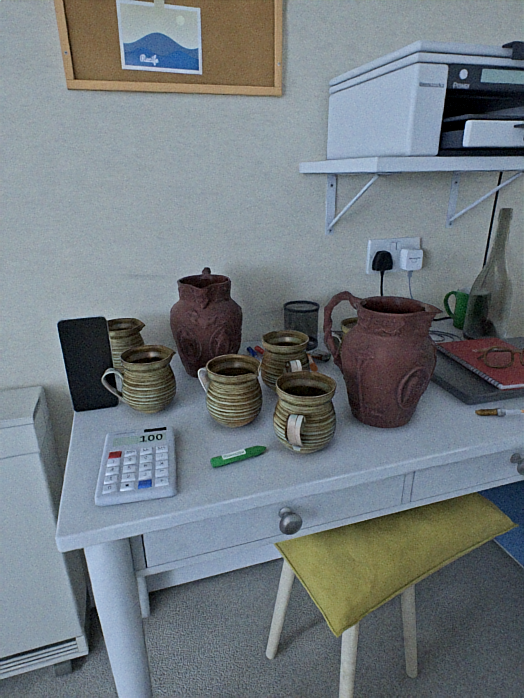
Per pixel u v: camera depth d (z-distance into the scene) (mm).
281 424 619
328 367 917
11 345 925
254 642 1128
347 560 682
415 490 700
